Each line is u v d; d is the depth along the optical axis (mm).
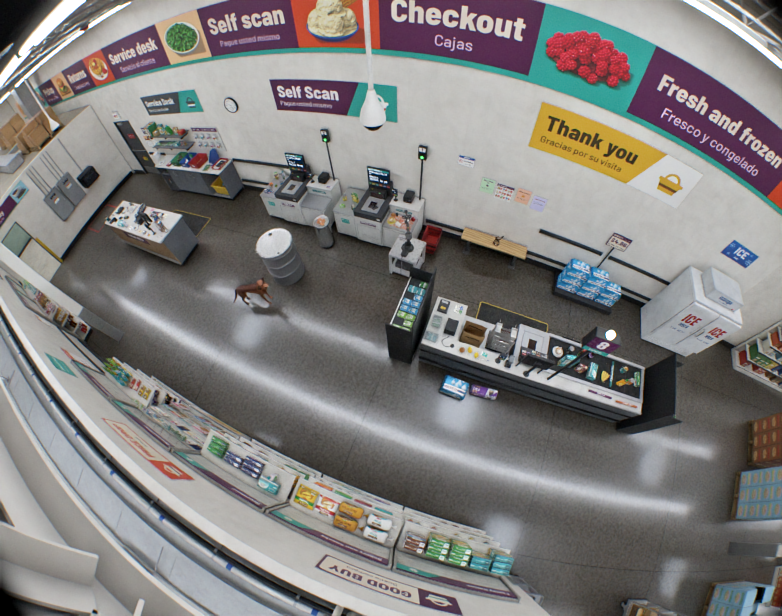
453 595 1957
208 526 1638
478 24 2526
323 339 5072
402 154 4639
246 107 4528
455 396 4581
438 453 4311
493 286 5534
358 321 5218
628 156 3162
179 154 6017
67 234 5910
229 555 1922
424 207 5532
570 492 3985
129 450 1918
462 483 4116
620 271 4911
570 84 2745
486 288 5514
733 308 3507
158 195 6867
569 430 4411
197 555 1885
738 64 1441
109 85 4305
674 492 3798
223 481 2550
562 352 4081
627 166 3285
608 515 3768
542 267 5712
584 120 3058
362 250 5858
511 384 4345
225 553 1926
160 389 3744
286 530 2228
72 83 4192
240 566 1843
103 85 4290
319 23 2942
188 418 3695
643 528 3597
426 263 5733
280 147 5250
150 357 4853
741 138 2045
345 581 1687
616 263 4805
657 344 4990
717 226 3178
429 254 5824
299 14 2847
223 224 6236
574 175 3806
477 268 5699
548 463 4202
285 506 2770
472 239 5435
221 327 5146
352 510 2812
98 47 3276
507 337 4412
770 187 2195
